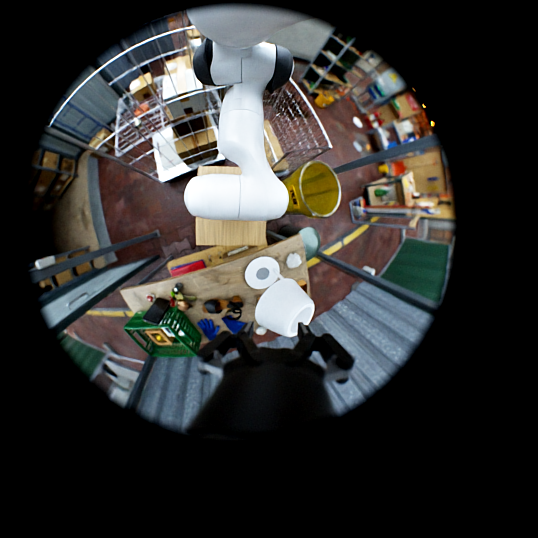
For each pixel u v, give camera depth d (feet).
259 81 0.504
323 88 4.313
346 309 1.708
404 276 3.673
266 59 0.338
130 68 2.078
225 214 0.849
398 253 5.563
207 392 0.900
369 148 5.368
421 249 3.567
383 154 1.056
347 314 1.586
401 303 0.842
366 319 1.220
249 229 2.112
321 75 2.945
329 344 0.215
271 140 4.053
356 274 2.374
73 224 3.601
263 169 0.766
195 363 1.545
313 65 2.844
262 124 0.737
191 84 1.161
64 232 3.433
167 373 1.229
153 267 4.510
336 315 1.755
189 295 1.915
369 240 5.816
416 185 3.254
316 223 5.139
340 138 5.001
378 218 5.648
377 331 0.835
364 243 5.748
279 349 0.260
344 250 5.512
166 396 0.656
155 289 1.839
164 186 4.330
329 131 4.893
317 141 4.851
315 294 5.517
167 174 3.802
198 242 2.038
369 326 1.034
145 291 1.818
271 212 0.864
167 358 1.622
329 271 5.486
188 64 1.179
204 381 1.138
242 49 0.258
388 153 0.954
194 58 0.333
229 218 0.898
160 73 3.477
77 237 3.715
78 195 3.556
